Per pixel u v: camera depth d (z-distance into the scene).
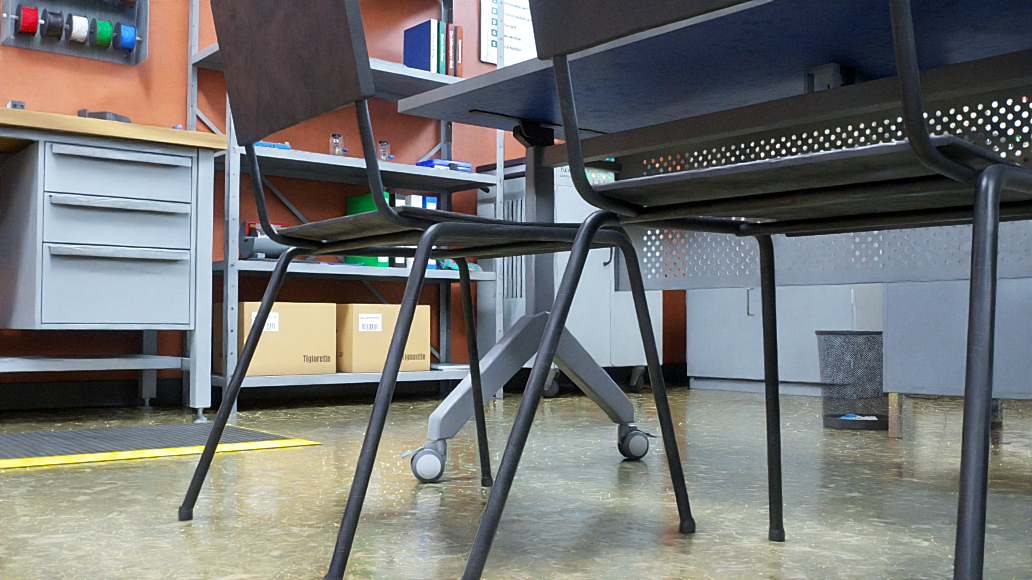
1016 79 1.302
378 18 4.200
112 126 2.864
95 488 1.771
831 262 1.715
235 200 3.327
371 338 3.715
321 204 4.008
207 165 3.080
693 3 0.857
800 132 1.769
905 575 1.171
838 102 1.513
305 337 3.539
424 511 1.584
